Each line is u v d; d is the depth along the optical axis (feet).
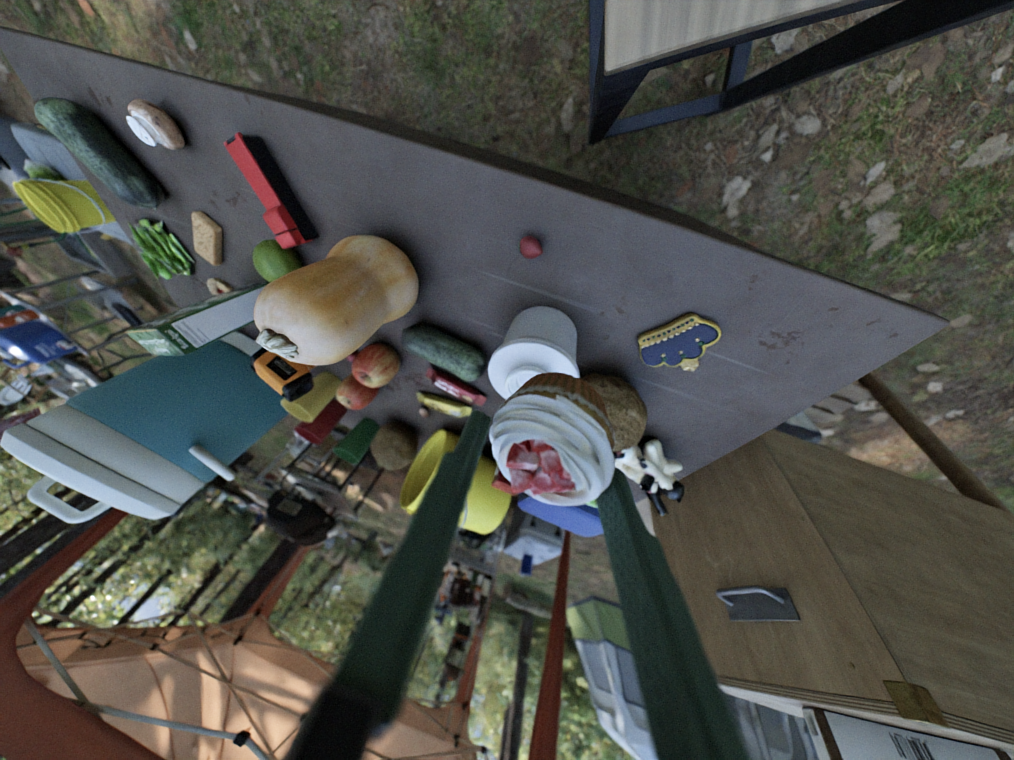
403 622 0.168
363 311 0.787
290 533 6.445
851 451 4.294
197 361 1.583
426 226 0.980
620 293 0.943
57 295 9.763
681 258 0.820
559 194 0.800
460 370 1.201
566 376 0.445
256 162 0.915
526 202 0.839
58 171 3.112
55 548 13.011
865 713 0.883
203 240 1.296
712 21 0.494
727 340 0.944
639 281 0.899
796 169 2.444
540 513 1.860
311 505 6.695
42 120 0.940
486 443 1.898
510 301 1.088
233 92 0.856
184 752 5.335
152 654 6.279
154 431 1.321
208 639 8.029
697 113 2.106
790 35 1.977
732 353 0.970
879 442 4.037
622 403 0.970
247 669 8.462
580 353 1.160
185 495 1.481
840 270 2.830
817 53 1.169
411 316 1.295
